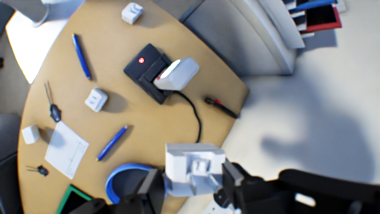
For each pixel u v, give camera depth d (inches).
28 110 6.55
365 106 4.97
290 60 13.56
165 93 11.47
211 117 16.56
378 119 3.36
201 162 3.26
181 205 16.26
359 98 5.75
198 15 14.45
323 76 10.22
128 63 11.64
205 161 3.58
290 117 12.06
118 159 12.04
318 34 12.25
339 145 6.36
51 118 8.28
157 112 13.52
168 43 13.14
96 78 10.39
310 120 9.93
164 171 14.26
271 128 13.41
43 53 10.66
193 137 15.75
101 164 11.18
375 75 4.12
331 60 9.69
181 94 14.15
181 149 3.74
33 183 6.14
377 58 3.74
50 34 10.69
